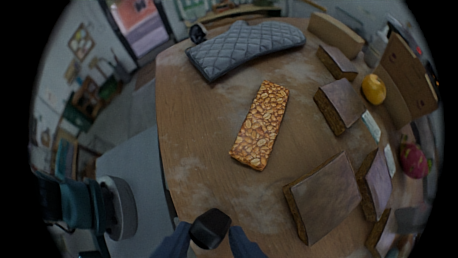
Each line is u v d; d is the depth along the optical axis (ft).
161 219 0.552
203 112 0.582
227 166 0.478
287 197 0.395
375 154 0.327
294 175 0.439
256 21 0.990
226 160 0.487
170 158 0.508
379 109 0.501
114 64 4.517
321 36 0.811
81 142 4.615
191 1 4.226
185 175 0.475
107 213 0.360
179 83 0.684
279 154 0.477
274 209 0.399
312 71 0.646
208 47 0.665
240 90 0.614
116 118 4.668
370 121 0.476
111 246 0.394
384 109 0.495
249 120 0.490
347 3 2.161
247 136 0.467
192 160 0.498
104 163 0.719
